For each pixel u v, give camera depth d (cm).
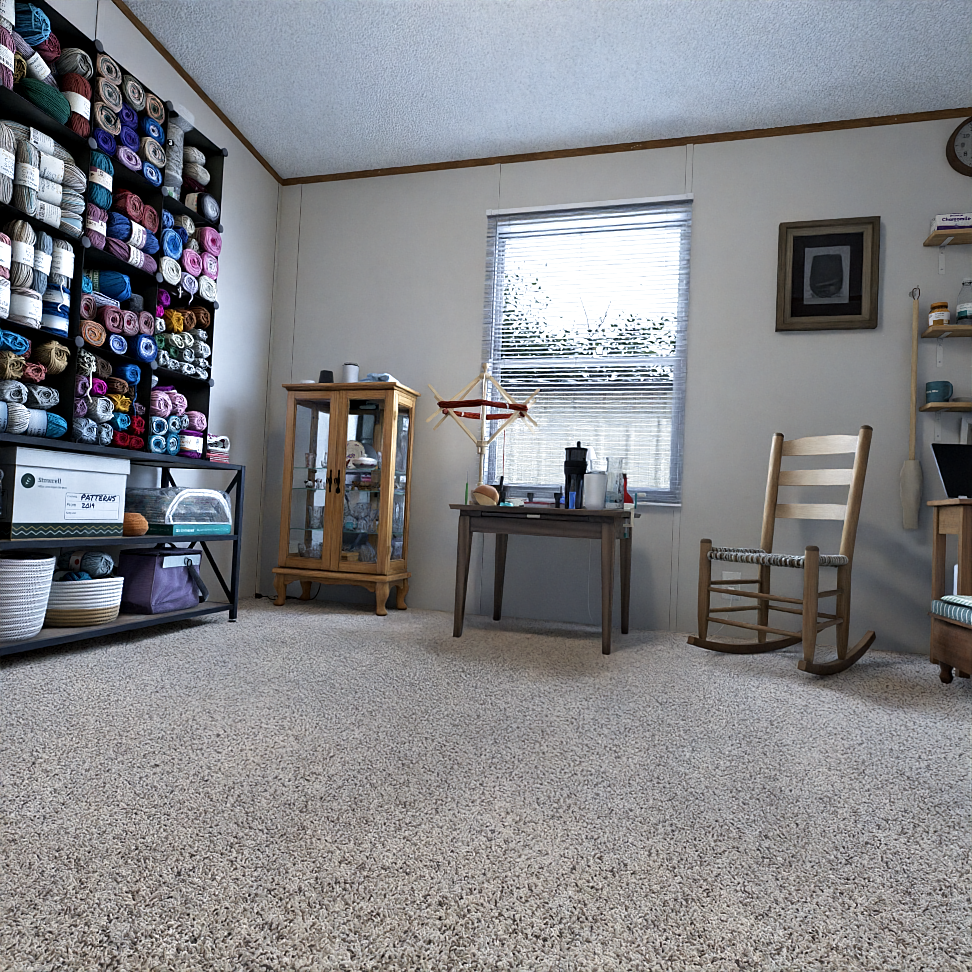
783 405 292.7
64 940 73.0
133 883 84.8
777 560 223.9
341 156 342.5
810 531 287.6
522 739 145.8
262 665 200.2
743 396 297.4
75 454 198.6
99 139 205.4
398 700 171.6
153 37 272.9
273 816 105.1
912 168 283.1
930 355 278.2
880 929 82.8
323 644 237.1
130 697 162.5
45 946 72.2
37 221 188.0
